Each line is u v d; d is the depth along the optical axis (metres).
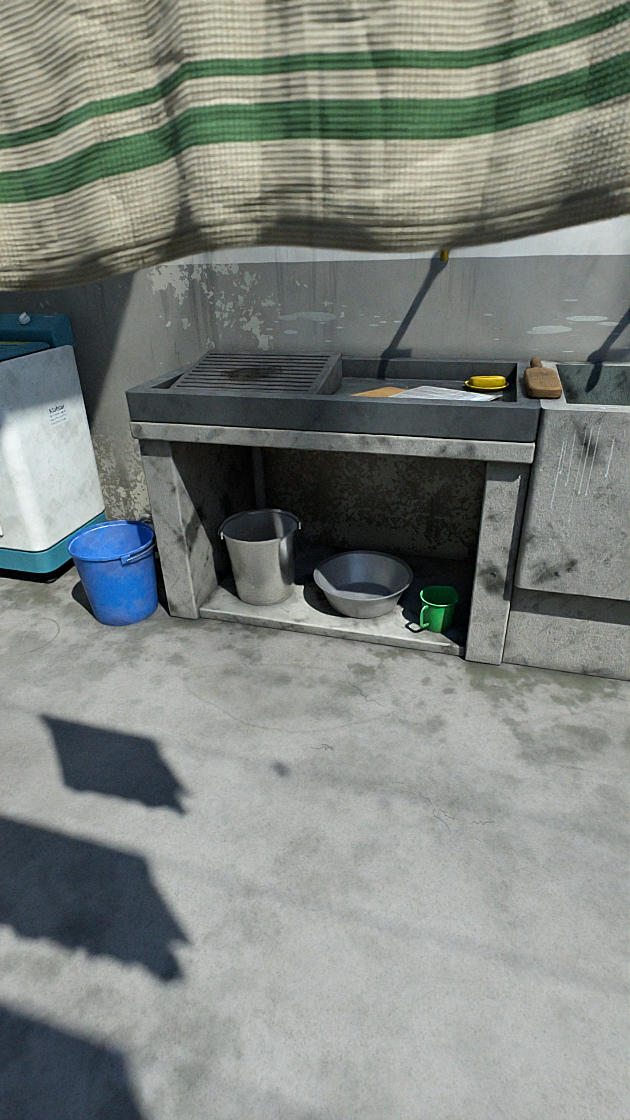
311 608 2.067
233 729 1.626
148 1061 0.974
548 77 0.198
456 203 0.225
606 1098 0.914
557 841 1.299
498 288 1.857
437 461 2.177
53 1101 0.933
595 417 1.382
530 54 0.196
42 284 0.287
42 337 2.172
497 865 1.254
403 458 2.209
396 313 1.976
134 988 1.070
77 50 0.225
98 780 1.486
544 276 1.807
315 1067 0.960
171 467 1.817
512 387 1.877
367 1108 0.913
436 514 2.278
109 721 1.668
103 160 0.244
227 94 0.220
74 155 0.247
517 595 1.713
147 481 1.867
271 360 1.912
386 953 1.108
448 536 2.307
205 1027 1.014
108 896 1.222
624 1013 1.012
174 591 2.057
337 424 1.569
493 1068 0.952
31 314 2.235
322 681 1.788
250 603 2.096
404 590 2.151
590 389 1.863
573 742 1.546
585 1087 0.927
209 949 1.125
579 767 1.474
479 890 1.208
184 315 2.186
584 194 0.208
